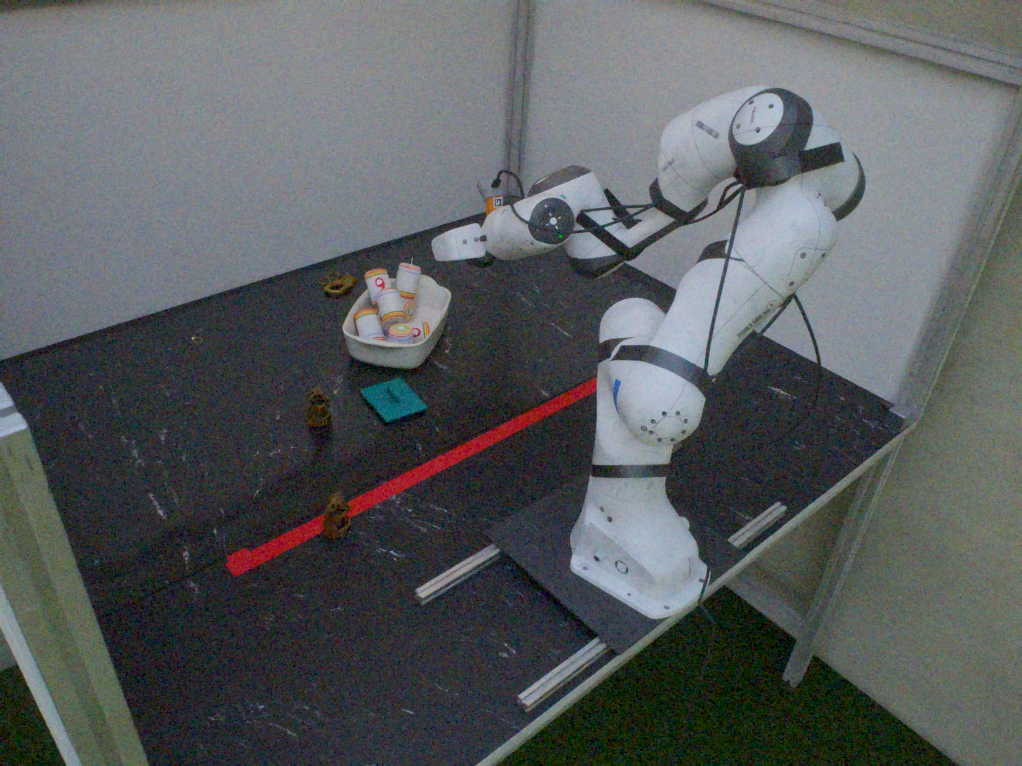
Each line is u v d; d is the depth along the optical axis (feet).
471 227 4.647
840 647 7.243
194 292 6.160
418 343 5.481
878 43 4.801
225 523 4.403
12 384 5.234
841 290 5.688
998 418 5.496
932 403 5.819
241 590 4.060
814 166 3.258
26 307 5.391
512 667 3.808
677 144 3.795
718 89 5.855
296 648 3.814
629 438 3.829
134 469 4.687
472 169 7.423
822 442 5.299
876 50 4.952
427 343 5.581
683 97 6.097
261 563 4.205
